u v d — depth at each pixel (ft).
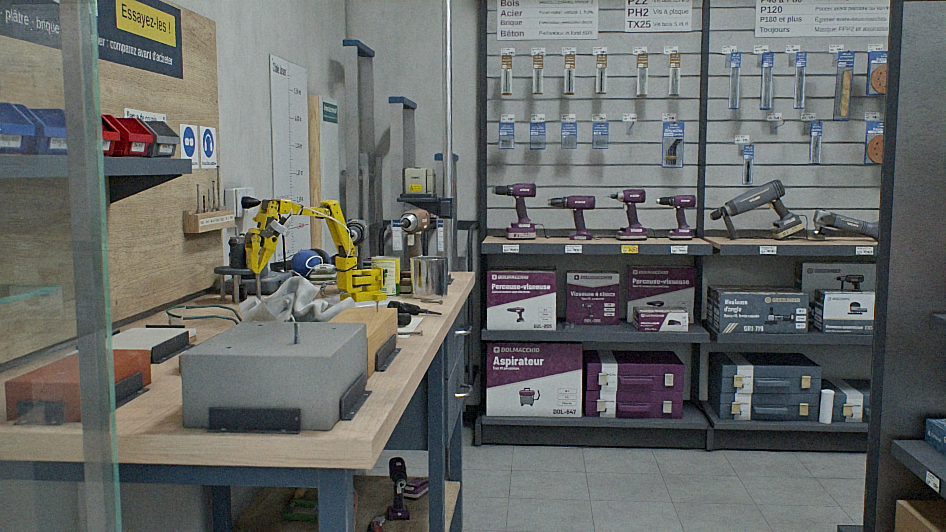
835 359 13.587
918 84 7.417
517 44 13.269
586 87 13.269
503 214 13.579
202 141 7.610
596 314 12.936
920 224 7.547
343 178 13.452
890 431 7.768
